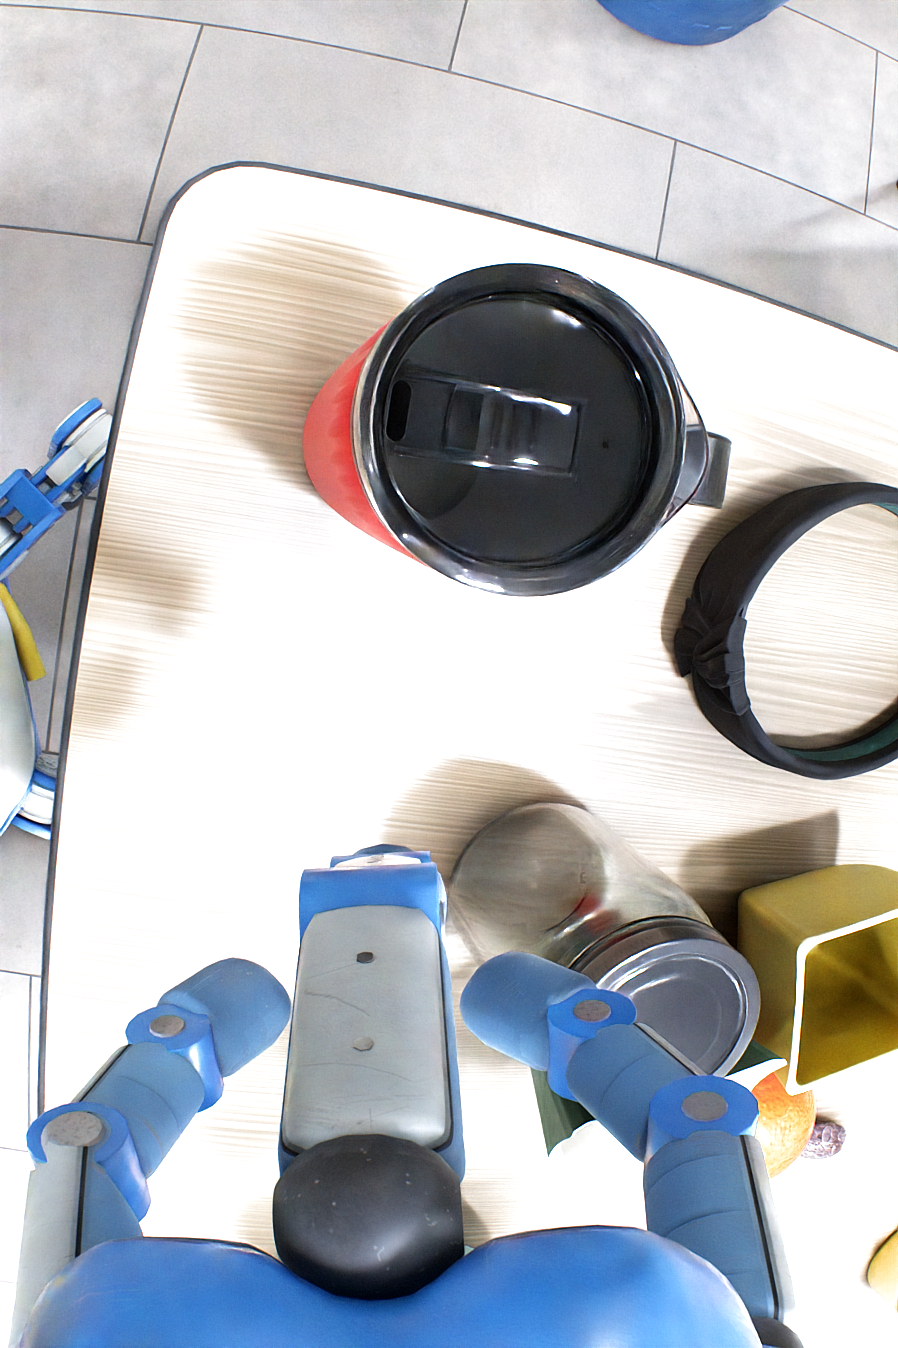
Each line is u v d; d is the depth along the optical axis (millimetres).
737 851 491
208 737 420
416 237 398
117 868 422
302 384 401
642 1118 152
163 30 991
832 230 1231
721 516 454
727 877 493
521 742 452
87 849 417
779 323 442
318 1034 105
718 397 442
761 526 434
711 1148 137
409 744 441
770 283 1225
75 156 1004
